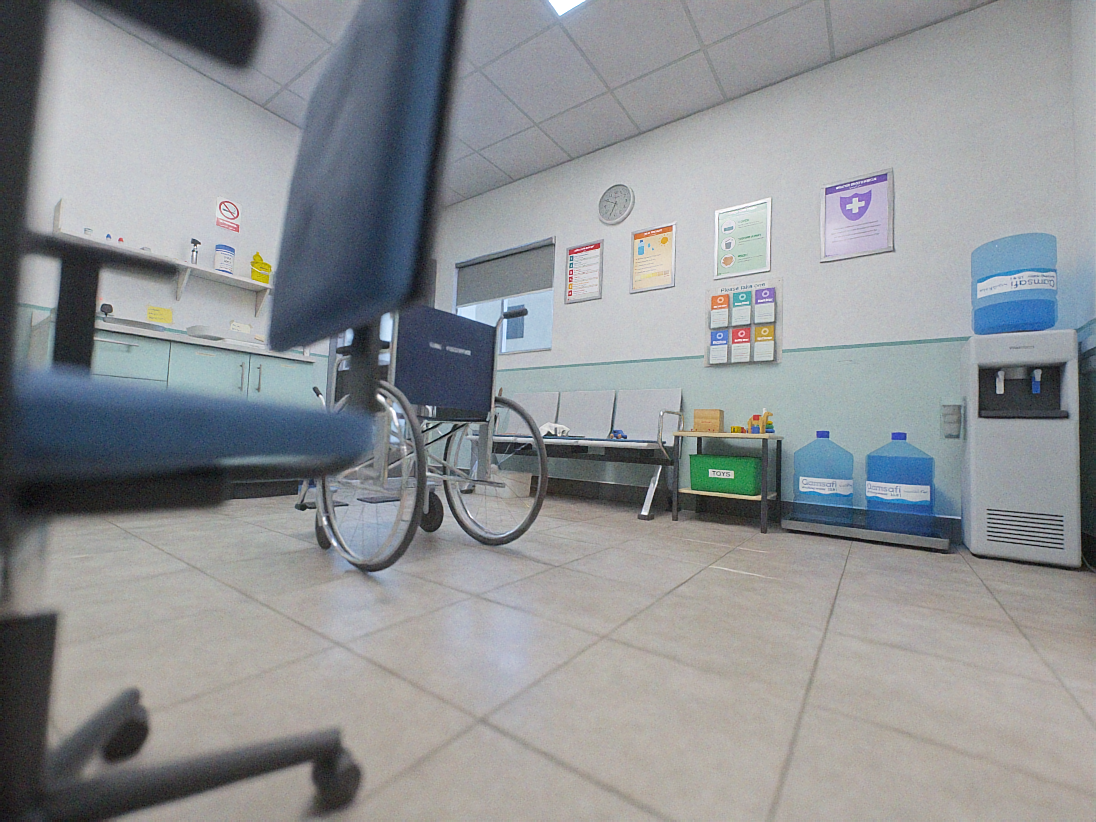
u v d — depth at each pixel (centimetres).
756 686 84.9
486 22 254.4
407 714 72.1
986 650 104.2
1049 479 185.1
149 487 37.5
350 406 58.1
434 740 66.2
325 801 52.2
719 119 308.4
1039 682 90.4
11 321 19.5
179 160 290.5
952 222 235.1
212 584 127.1
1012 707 81.0
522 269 404.2
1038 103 219.6
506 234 414.1
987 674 92.8
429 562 157.1
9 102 19.5
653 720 73.1
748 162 295.7
